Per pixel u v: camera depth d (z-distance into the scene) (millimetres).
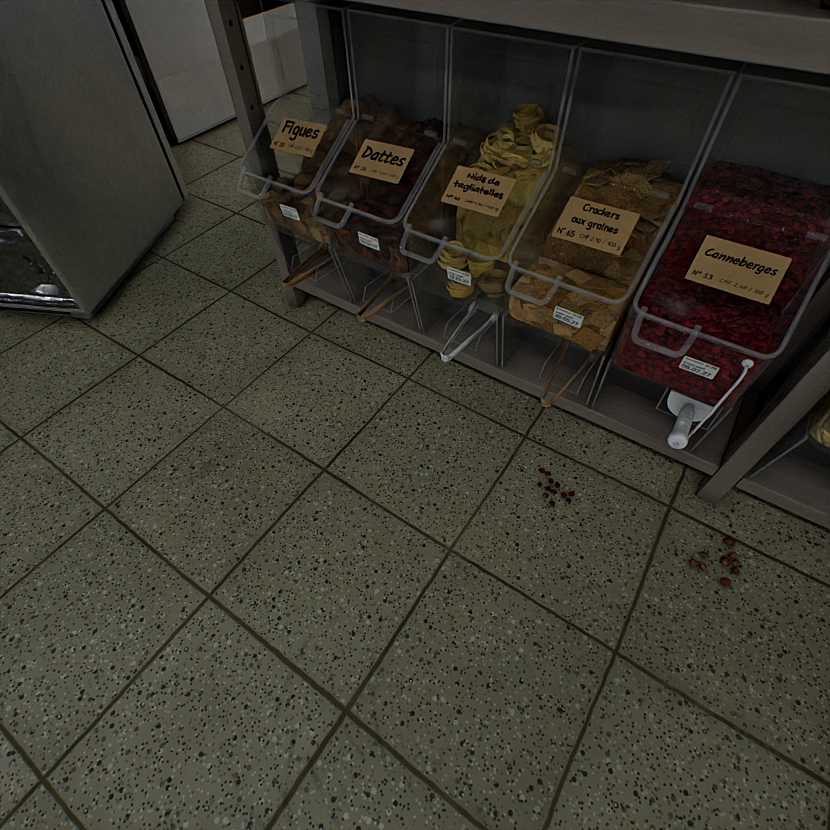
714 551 850
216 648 769
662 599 801
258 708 717
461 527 888
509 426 1029
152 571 849
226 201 1644
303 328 1236
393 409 1065
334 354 1175
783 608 789
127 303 1314
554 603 801
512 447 996
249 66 885
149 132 1378
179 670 751
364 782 660
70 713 718
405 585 825
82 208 1174
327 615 797
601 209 706
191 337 1224
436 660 752
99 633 787
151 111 1378
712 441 874
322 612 800
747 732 686
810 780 651
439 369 1137
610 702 712
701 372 676
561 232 717
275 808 645
